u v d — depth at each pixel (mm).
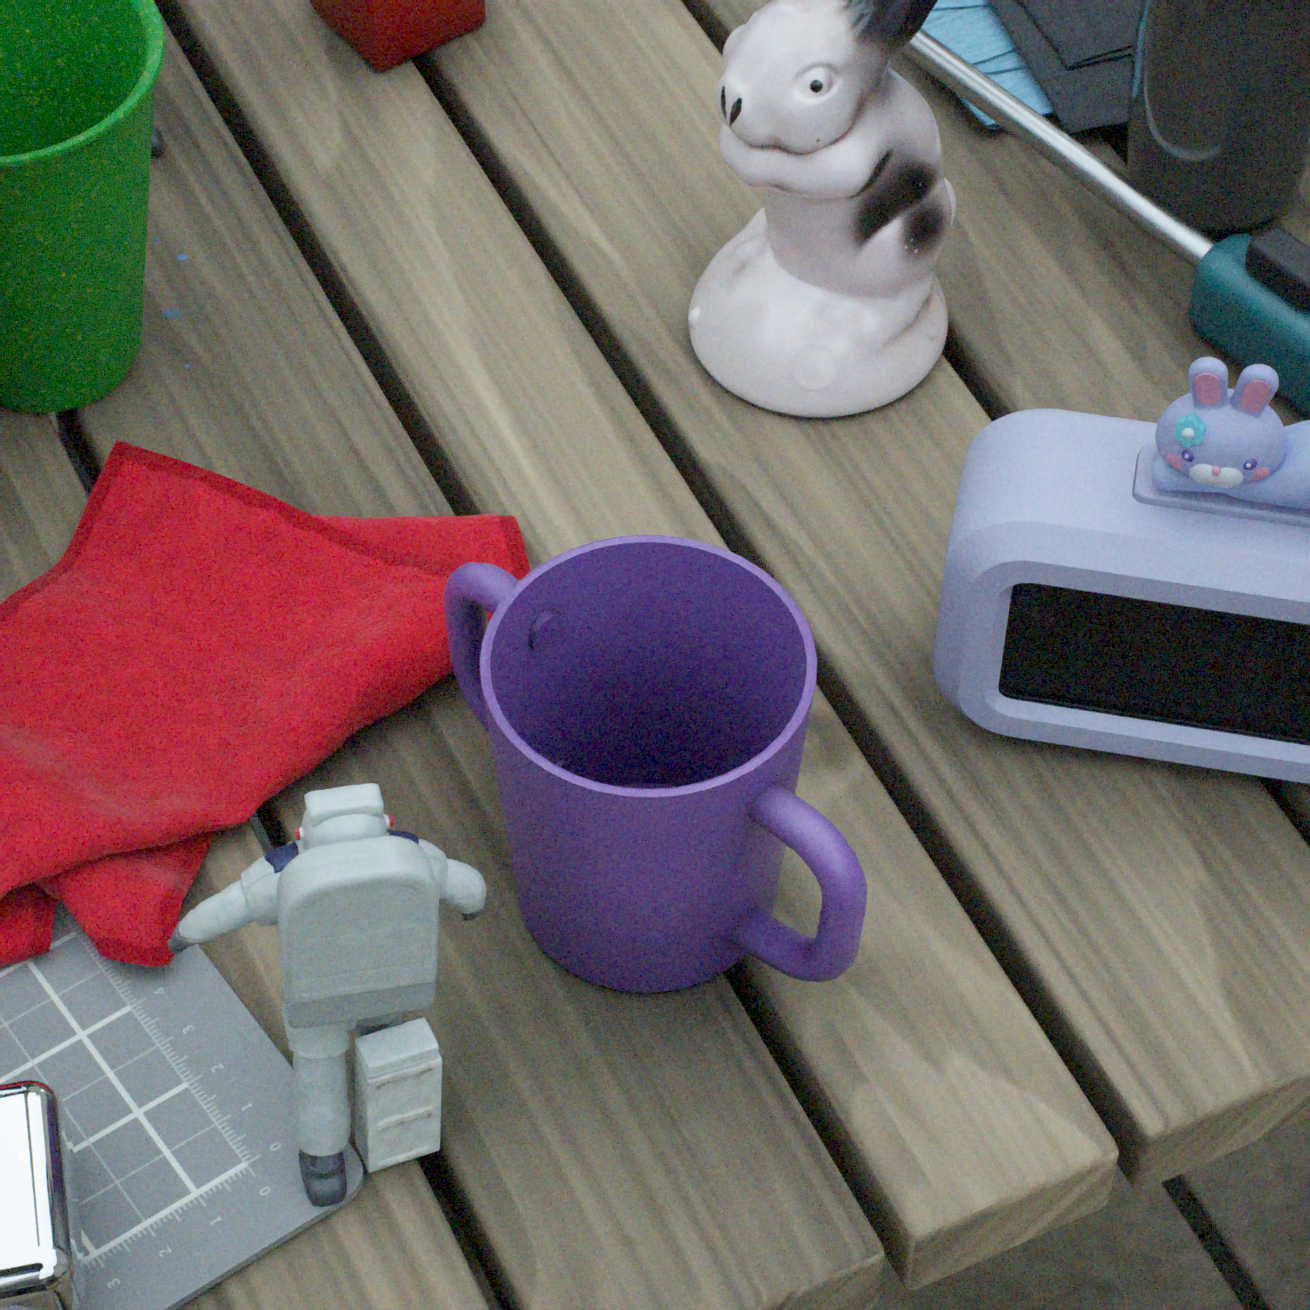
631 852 708
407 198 931
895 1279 1548
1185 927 774
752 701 757
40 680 802
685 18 982
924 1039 754
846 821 793
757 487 862
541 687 753
